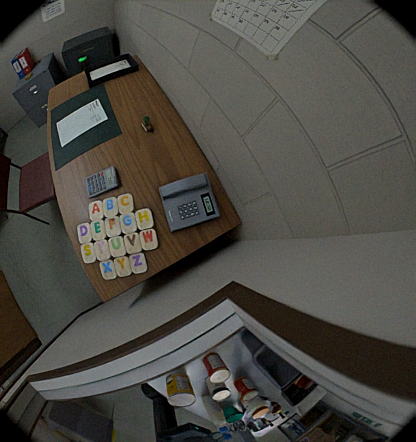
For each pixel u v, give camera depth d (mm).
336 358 91
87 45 502
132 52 675
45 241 973
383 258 160
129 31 483
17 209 844
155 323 401
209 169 709
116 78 592
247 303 289
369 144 165
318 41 102
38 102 641
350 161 219
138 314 524
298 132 291
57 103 465
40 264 927
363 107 134
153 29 353
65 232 1060
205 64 358
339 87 147
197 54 344
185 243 647
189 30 269
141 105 634
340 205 288
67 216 501
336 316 150
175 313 415
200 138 672
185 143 686
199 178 588
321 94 188
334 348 104
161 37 374
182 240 644
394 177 145
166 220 633
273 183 455
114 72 542
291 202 428
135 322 460
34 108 655
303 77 190
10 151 751
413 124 63
